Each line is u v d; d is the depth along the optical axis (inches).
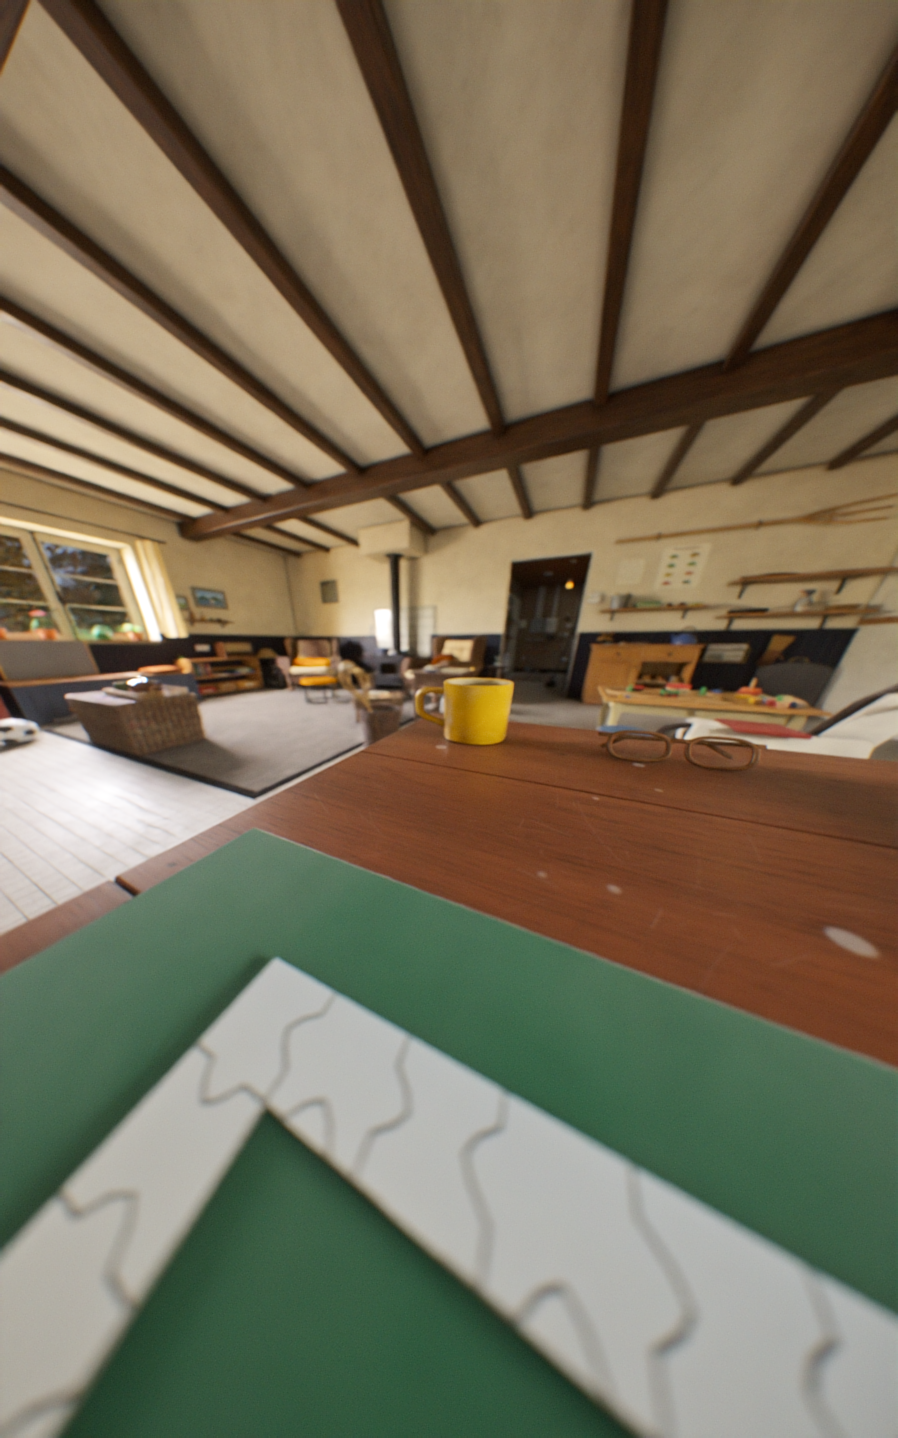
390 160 34.53
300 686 187.36
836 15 26.57
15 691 94.37
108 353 57.44
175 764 66.76
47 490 103.72
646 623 124.89
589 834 7.35
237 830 7.52
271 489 108.21
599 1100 3.01
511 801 8.89
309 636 202.68
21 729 79.43
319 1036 3.44
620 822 7.84
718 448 85.70
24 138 32.99
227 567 160.35
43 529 106.70
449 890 5.69
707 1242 2.26
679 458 86.79
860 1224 2.37
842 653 104.28
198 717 81.46
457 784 9.96
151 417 73.71
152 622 136.95
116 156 34.22
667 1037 3.49
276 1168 2.63
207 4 26.09
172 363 59.51
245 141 33.21
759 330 51.27
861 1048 3.47
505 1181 2.51
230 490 104.63
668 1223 2.33
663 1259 2.19
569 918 5.11
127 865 36.60
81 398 67.97
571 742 14.16
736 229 40.32
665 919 5.09
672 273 45.11
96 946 4.55
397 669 163.62
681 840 7.12
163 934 4.74
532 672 277.72
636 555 118.73
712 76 29.43
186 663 141.00
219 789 55.64
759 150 33.85
